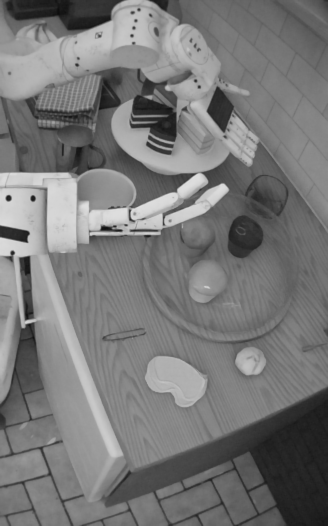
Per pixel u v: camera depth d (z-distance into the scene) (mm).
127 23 627
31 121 1041
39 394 1578
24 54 763
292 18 931
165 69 706
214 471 1538
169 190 992
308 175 1043
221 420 712
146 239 898
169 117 915
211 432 696
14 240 498
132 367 736
